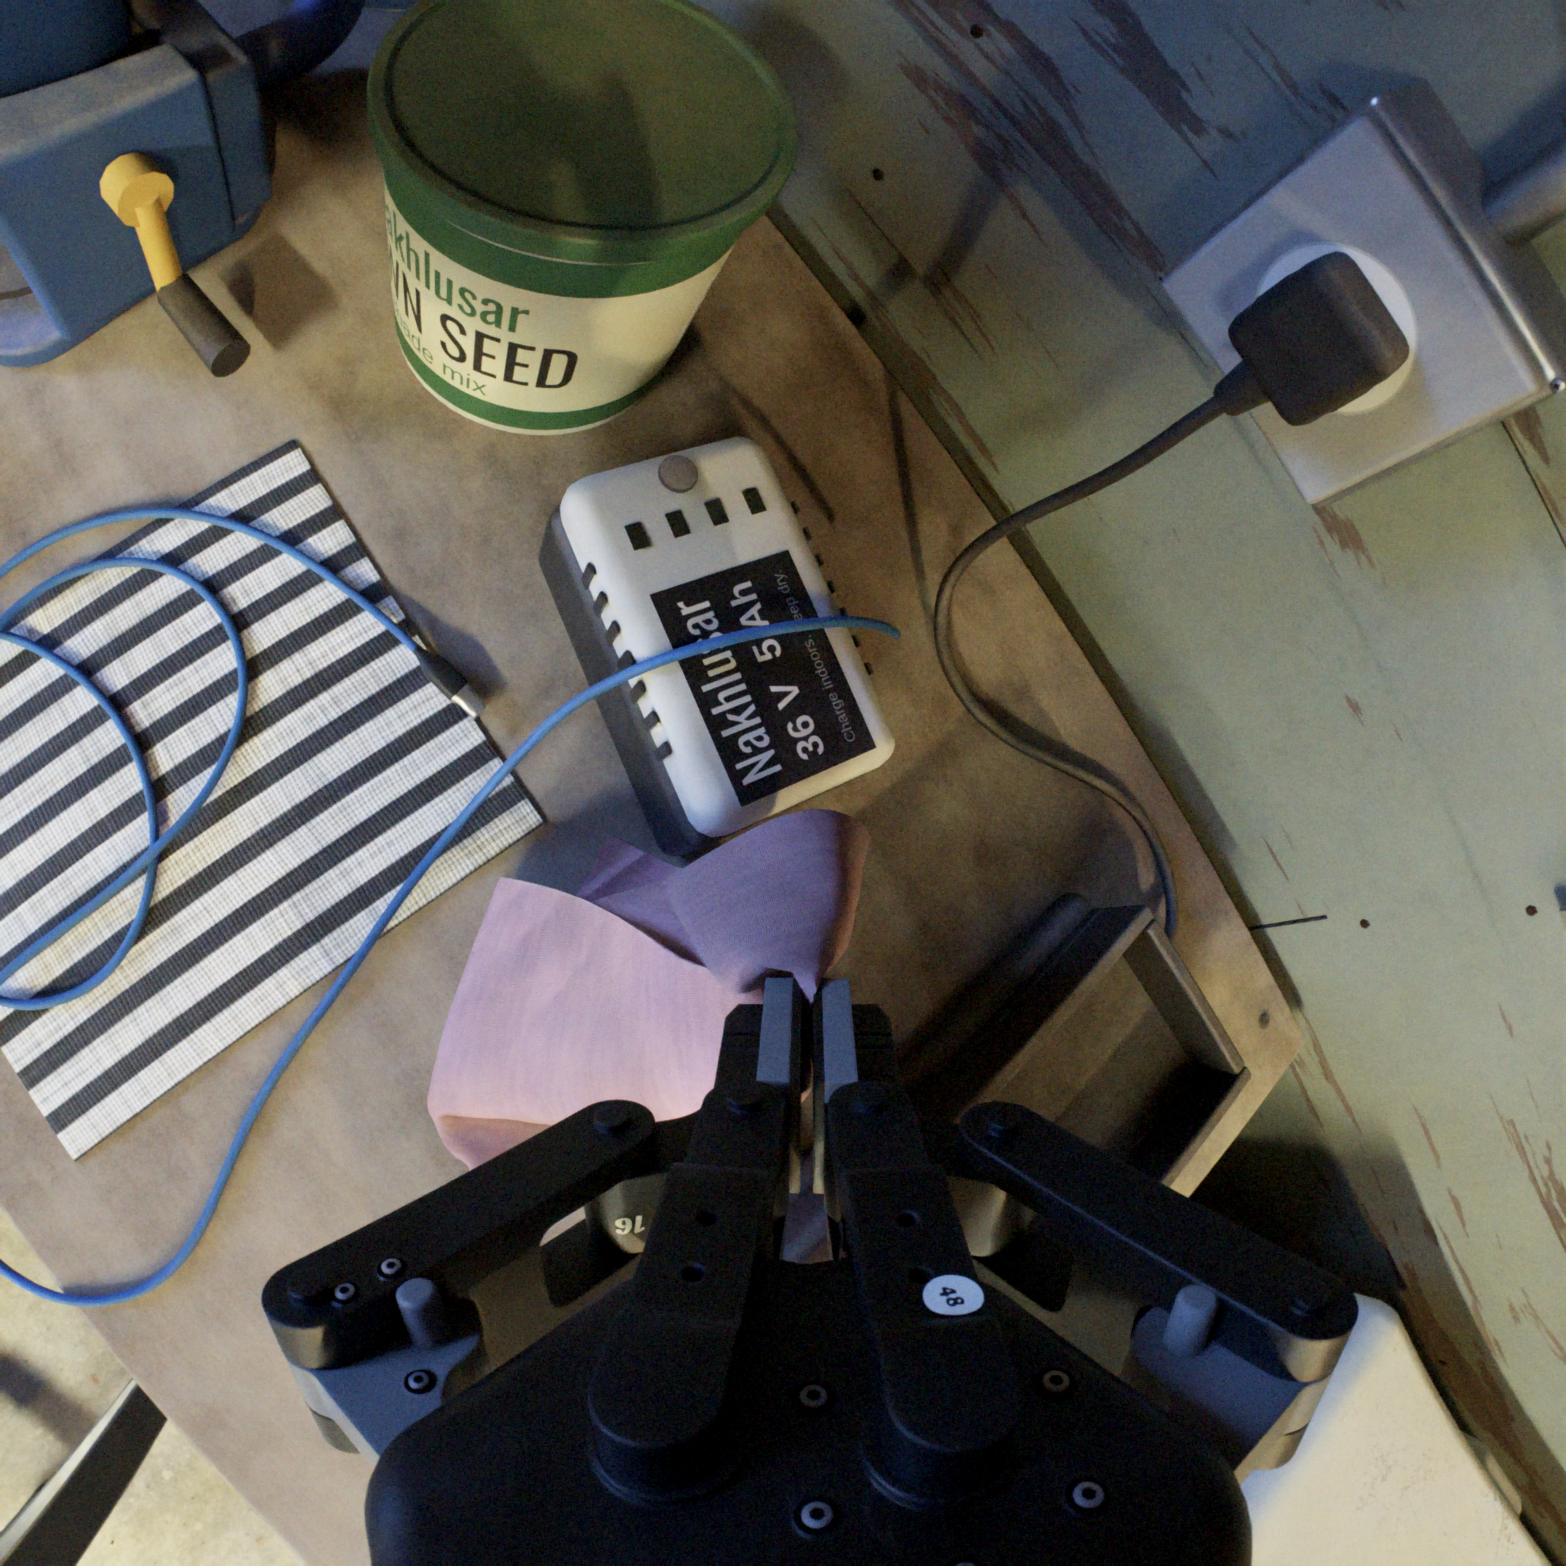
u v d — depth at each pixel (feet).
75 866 0.852
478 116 0.720
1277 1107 1.673
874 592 1.239
